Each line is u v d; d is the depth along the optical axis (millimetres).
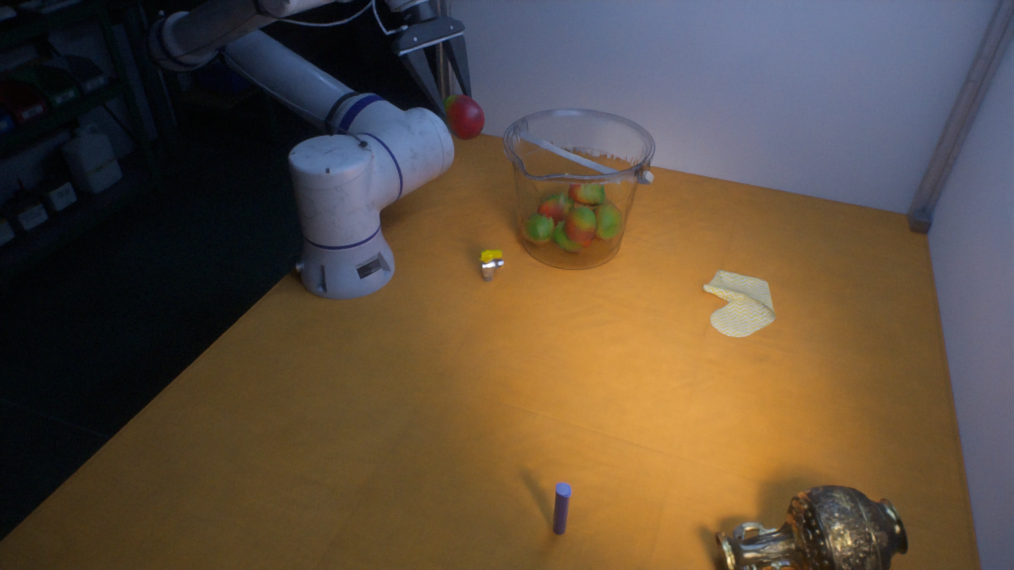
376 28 4507
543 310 1410
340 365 1277
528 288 1466
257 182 3449
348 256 1392
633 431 1165
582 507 1047
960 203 1466
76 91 2856
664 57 1723
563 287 1471
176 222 3154
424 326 1366
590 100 1859
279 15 1206
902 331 1376
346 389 1230
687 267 1534
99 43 3357
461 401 1212
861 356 1317
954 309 1344
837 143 1688
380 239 1447
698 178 1851
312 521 1022
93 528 1007
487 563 974
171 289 2771
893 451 1140
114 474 1081
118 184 3217
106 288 2770
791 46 1603
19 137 2624
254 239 3056
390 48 4978
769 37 1609
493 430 1162
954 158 1574
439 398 1217
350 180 1301
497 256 1456
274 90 1581
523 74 1887
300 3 1196
